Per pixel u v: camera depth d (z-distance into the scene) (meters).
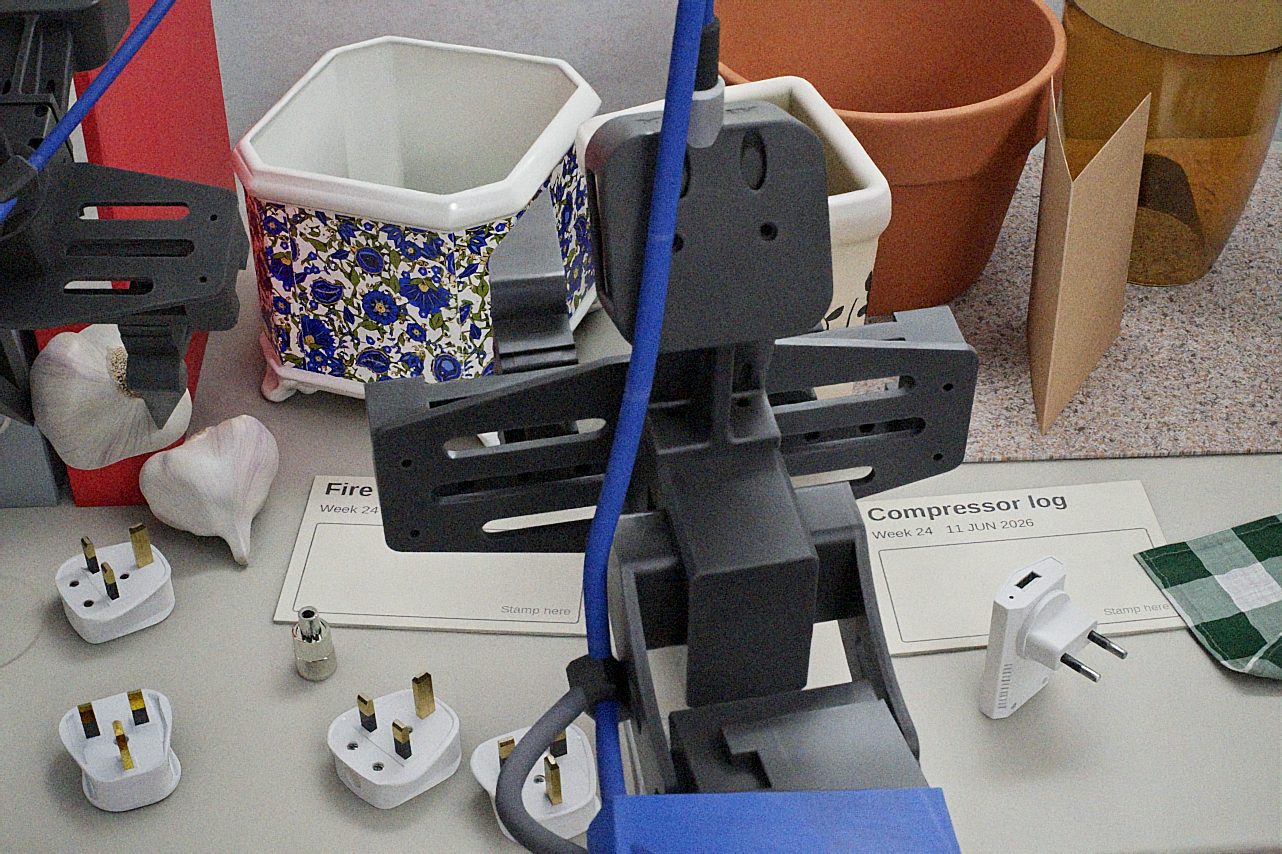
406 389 0.497
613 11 1.207
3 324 0.651
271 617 0.929
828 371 0.493
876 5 1.155
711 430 0.449
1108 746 0.854
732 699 0.461
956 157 1.007
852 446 0.513
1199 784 0.834
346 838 0.823
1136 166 1.013
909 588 0.934
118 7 0.693
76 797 0.840
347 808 0.836
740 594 0.437
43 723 0.875
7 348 0.739
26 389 0.756
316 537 0.970
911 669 0.895
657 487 0.457
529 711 0.880
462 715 0.879
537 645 0.913
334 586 0.942
